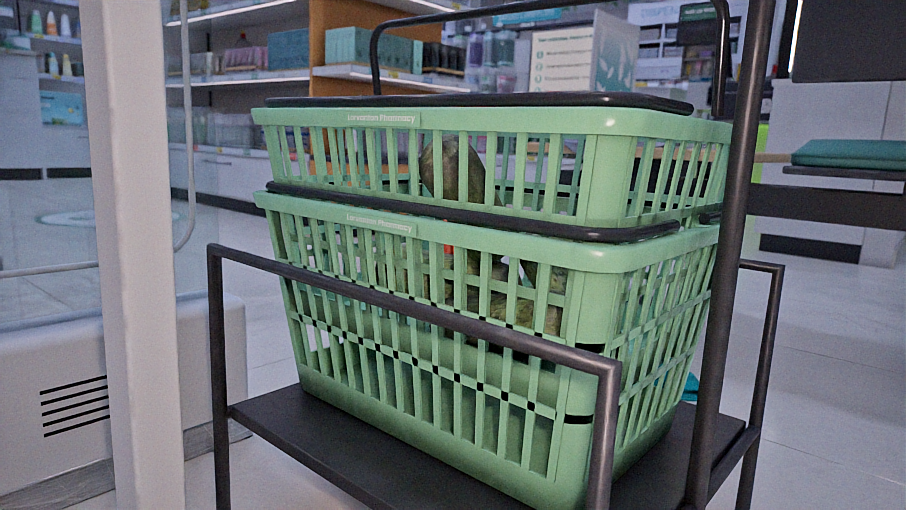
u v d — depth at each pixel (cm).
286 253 65.3
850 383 109.6
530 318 44.2
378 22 265.8
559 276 51.2
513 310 42.6
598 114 35.1
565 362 32.3
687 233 44.5
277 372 103.1
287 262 61.2
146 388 46.0
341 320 57.3
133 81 41.8
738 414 94.6
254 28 331.9
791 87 239.7
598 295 38.3
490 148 41.7
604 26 367.8
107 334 46.7
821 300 171.9
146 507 47.5
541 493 45.2
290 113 55.1
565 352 32.4
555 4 53.8
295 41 260.4
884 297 179.1
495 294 49.4
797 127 240.0
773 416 94.4
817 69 90.6
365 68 232.3
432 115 43.6
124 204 42.6
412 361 51.6
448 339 49.4
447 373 49.0
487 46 428.1
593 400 41.5
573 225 38.2
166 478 48.4
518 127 38.9
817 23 89.9
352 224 50.9
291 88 315.8
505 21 439.0
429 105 44.9
